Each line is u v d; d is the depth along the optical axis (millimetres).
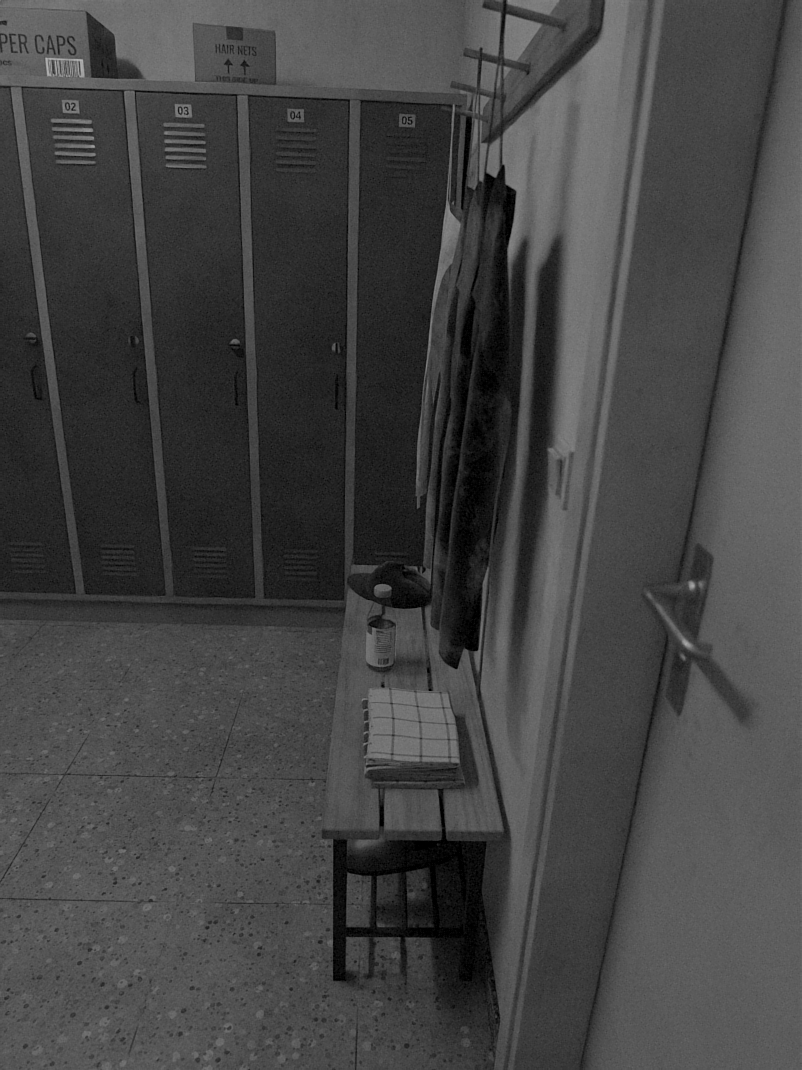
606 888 1028
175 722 2210
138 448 2499
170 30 2486
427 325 2376
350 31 2502
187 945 1509
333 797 1302
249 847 1765
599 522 824
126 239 2257
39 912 1566
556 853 1002
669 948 847
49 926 1535
